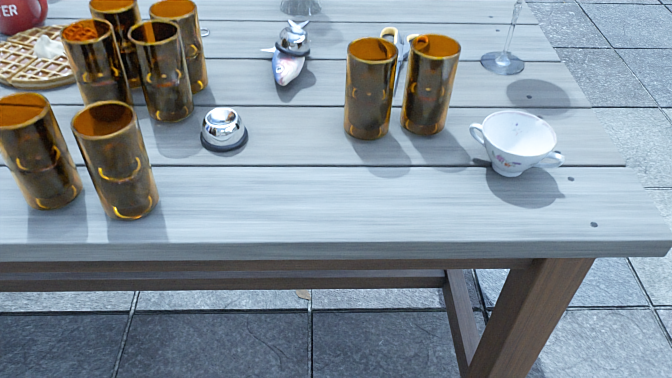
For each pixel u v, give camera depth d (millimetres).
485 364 939
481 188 678
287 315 1414
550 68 892
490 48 934
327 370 1306
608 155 733
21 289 1254
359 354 1339
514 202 662
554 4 2808
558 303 771
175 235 608
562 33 2580
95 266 710
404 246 618
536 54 923
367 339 1370
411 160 713
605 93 2217
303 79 846
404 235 618
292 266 723
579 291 1498
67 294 1440
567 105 816
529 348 860
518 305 788
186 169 688
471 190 675
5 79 797
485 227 631
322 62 884
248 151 717
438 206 653
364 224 629
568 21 2673
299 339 1364
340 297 1459
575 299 1479
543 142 685
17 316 1387
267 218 631
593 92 2219
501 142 713
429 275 1272
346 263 722
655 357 1359
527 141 705
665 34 2604
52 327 1368
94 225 615
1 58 832
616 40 2547
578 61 2397
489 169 705
